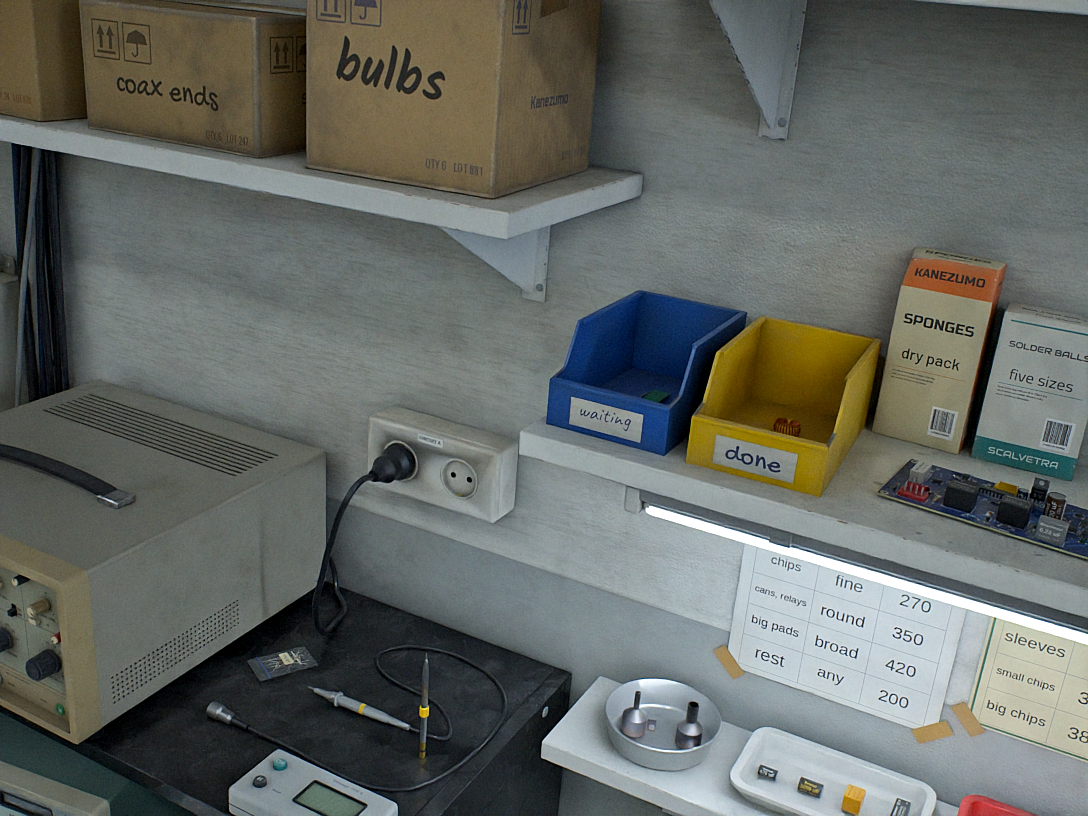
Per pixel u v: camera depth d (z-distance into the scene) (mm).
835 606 1016
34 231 1391
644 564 1104
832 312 940
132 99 958
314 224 1176
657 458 829
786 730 1082
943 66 844
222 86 907
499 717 1101
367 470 1242
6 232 1417
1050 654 934
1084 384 820
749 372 932
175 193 1258
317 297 1203
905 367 880
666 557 1089
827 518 759
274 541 1177
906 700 1010
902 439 898
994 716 974
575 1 876
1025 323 828
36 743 1057
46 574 942
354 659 1174
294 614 1245
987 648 959
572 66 898
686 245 985
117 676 1017
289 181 869
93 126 990
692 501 805
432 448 1126
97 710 1002
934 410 878
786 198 931
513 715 1105
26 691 1029
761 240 951
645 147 977
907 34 850
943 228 878
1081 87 805
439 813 970
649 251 1004
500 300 1094
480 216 796
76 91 1028
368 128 850
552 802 1221
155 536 1020
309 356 1234
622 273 1023
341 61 842
